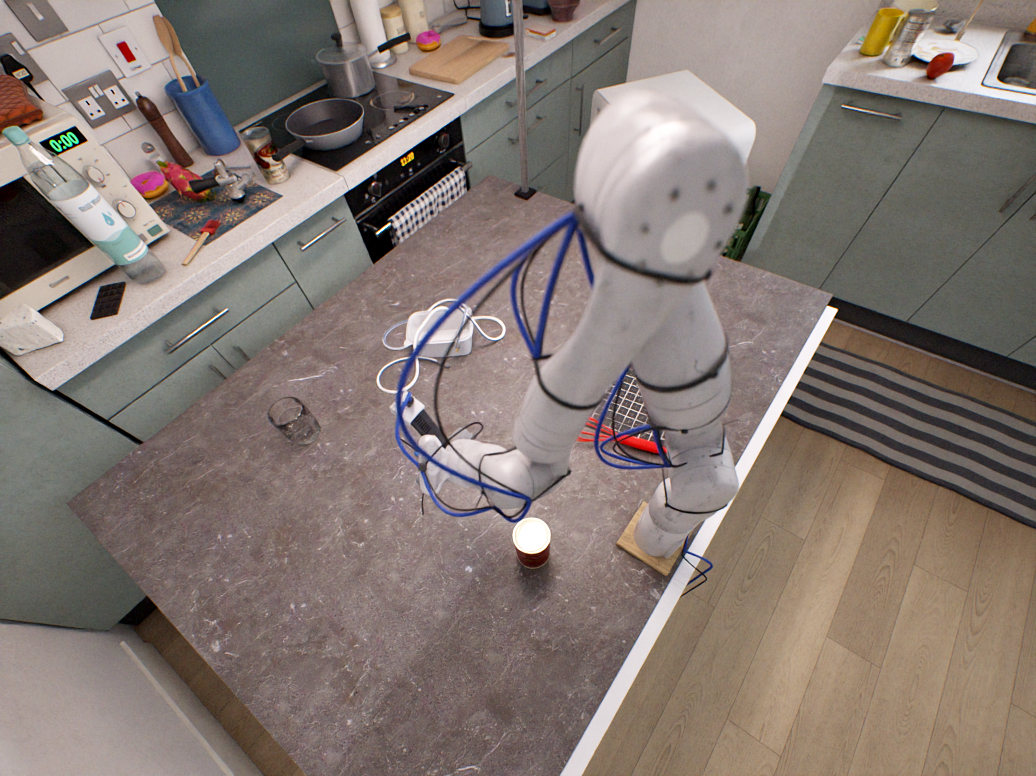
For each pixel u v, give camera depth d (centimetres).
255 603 85.3
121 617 142.1
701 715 132.9
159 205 122.3
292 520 93.6
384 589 85.1
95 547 123.6
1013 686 131.8
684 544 81.6
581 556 86.1
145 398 114.5
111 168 98.4
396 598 84.2
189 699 139.6
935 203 151.5
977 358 184.5
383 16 155.7
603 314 28.1
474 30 172.1
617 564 84.9
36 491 105.1
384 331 120.1
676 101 23.8
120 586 136.1
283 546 90.8
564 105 194.3
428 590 84.5
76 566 121.9
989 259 154.1
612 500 91.5
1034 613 141.2
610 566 84.7
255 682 78.3
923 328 188.1
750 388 103.5
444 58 156.6
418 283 129.1
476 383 109.2
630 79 223.9
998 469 165.5
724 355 37.7
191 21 122.9
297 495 96.5
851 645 139.8
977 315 168.4
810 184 168.5
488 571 85.7
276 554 90.0
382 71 158.1
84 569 124.2
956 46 138.3
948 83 129.9
